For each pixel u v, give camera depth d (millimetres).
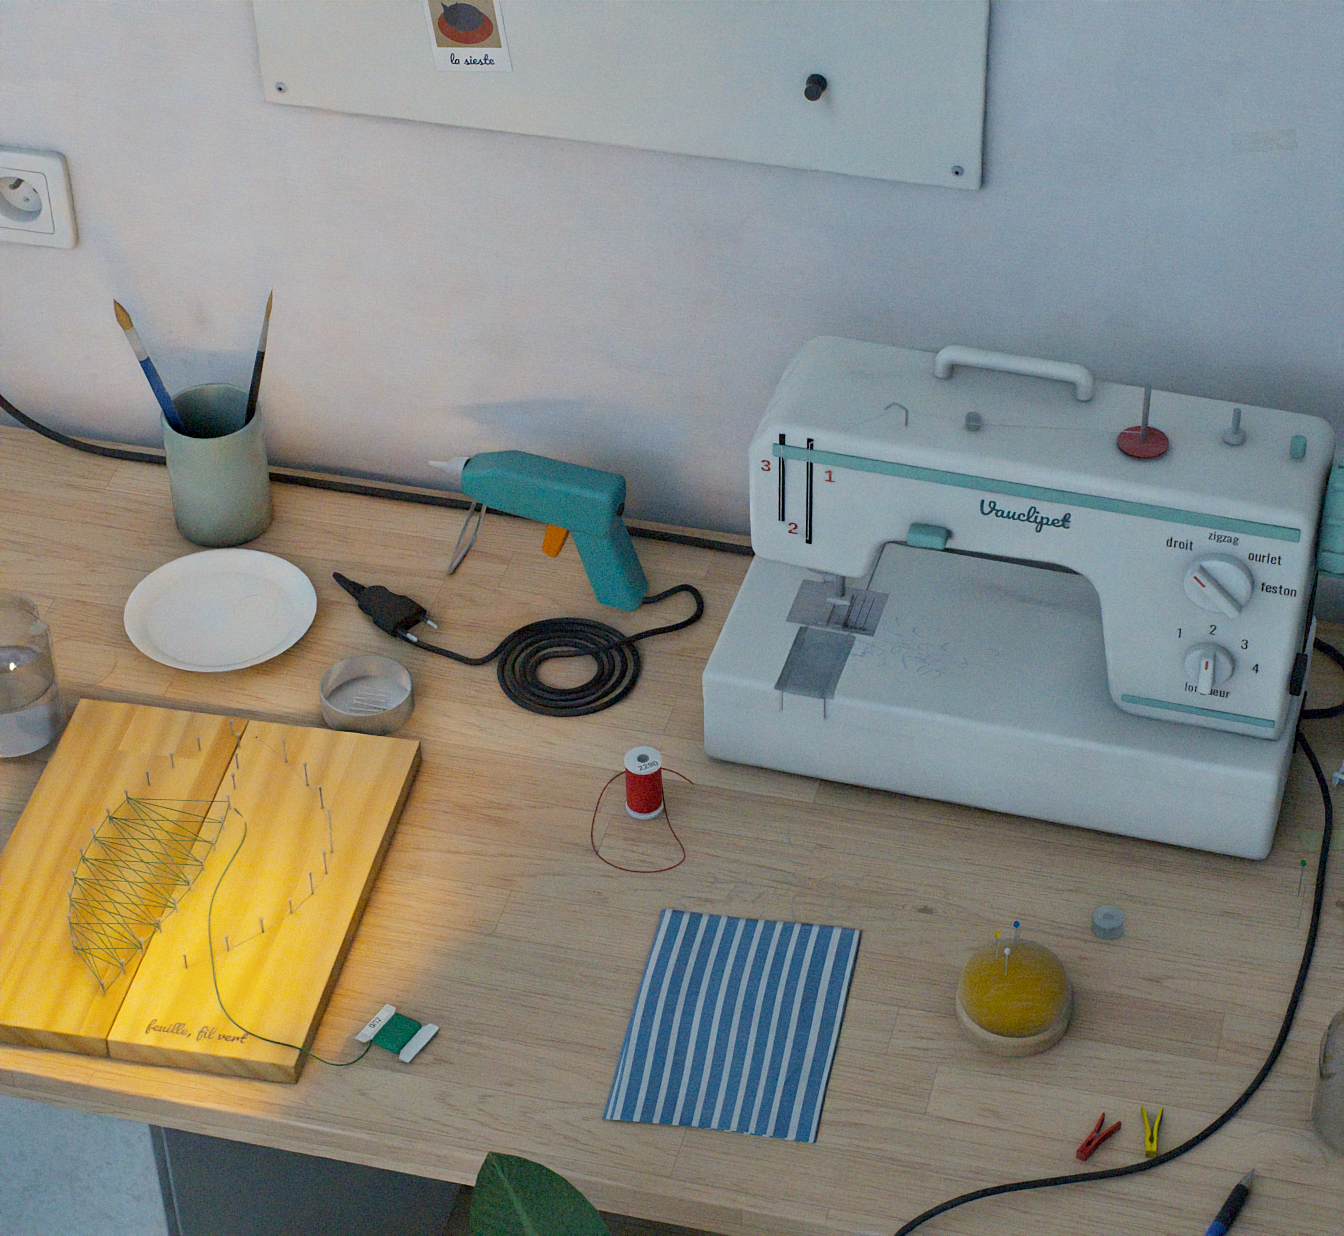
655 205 2311
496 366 2438
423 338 2438
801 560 2172
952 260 2278
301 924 2138
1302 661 2129
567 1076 2059
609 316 2383
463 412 2474
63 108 2387
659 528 2469
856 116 2212
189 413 2455
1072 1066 2059
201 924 2140
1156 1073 2053
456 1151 2015
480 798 2251
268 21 2283
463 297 2405
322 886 2164
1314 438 2095
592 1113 2036
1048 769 2180
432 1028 2086
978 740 2182
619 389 2423
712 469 2448
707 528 2486
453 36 2252
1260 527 2047
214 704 2328
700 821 2230
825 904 2169
